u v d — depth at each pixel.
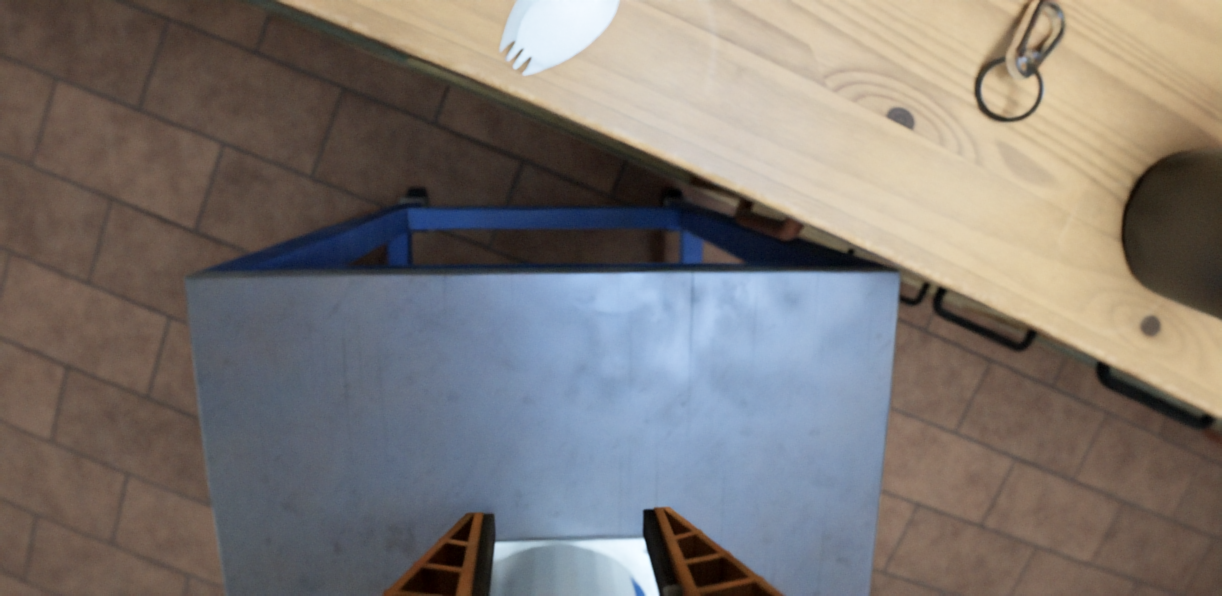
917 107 0.335
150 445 1.210
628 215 1.010
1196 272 0.306
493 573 0.446
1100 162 0.349
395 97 1.142
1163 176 0.334
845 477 0.476
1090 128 0.345
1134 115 0.346
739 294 0.445
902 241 0.347
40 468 1.198
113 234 1.138
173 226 1.145
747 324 0.450
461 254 1.200
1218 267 0.290
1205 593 1.502
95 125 1.101
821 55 0.327
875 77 0.331
